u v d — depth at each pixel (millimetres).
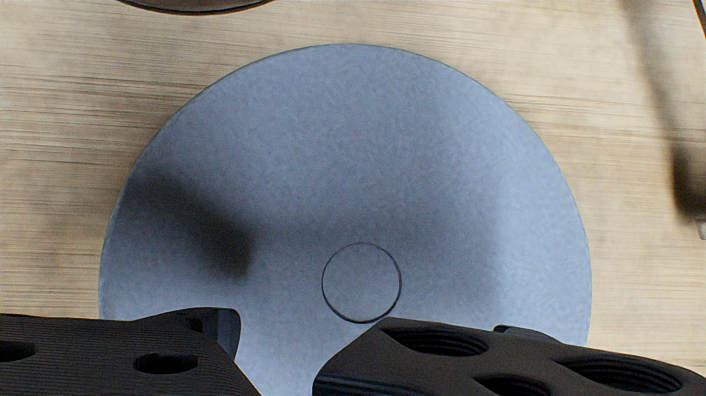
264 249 132
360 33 157
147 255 127
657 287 165
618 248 164
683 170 169
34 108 142
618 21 170
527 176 143
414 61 141
